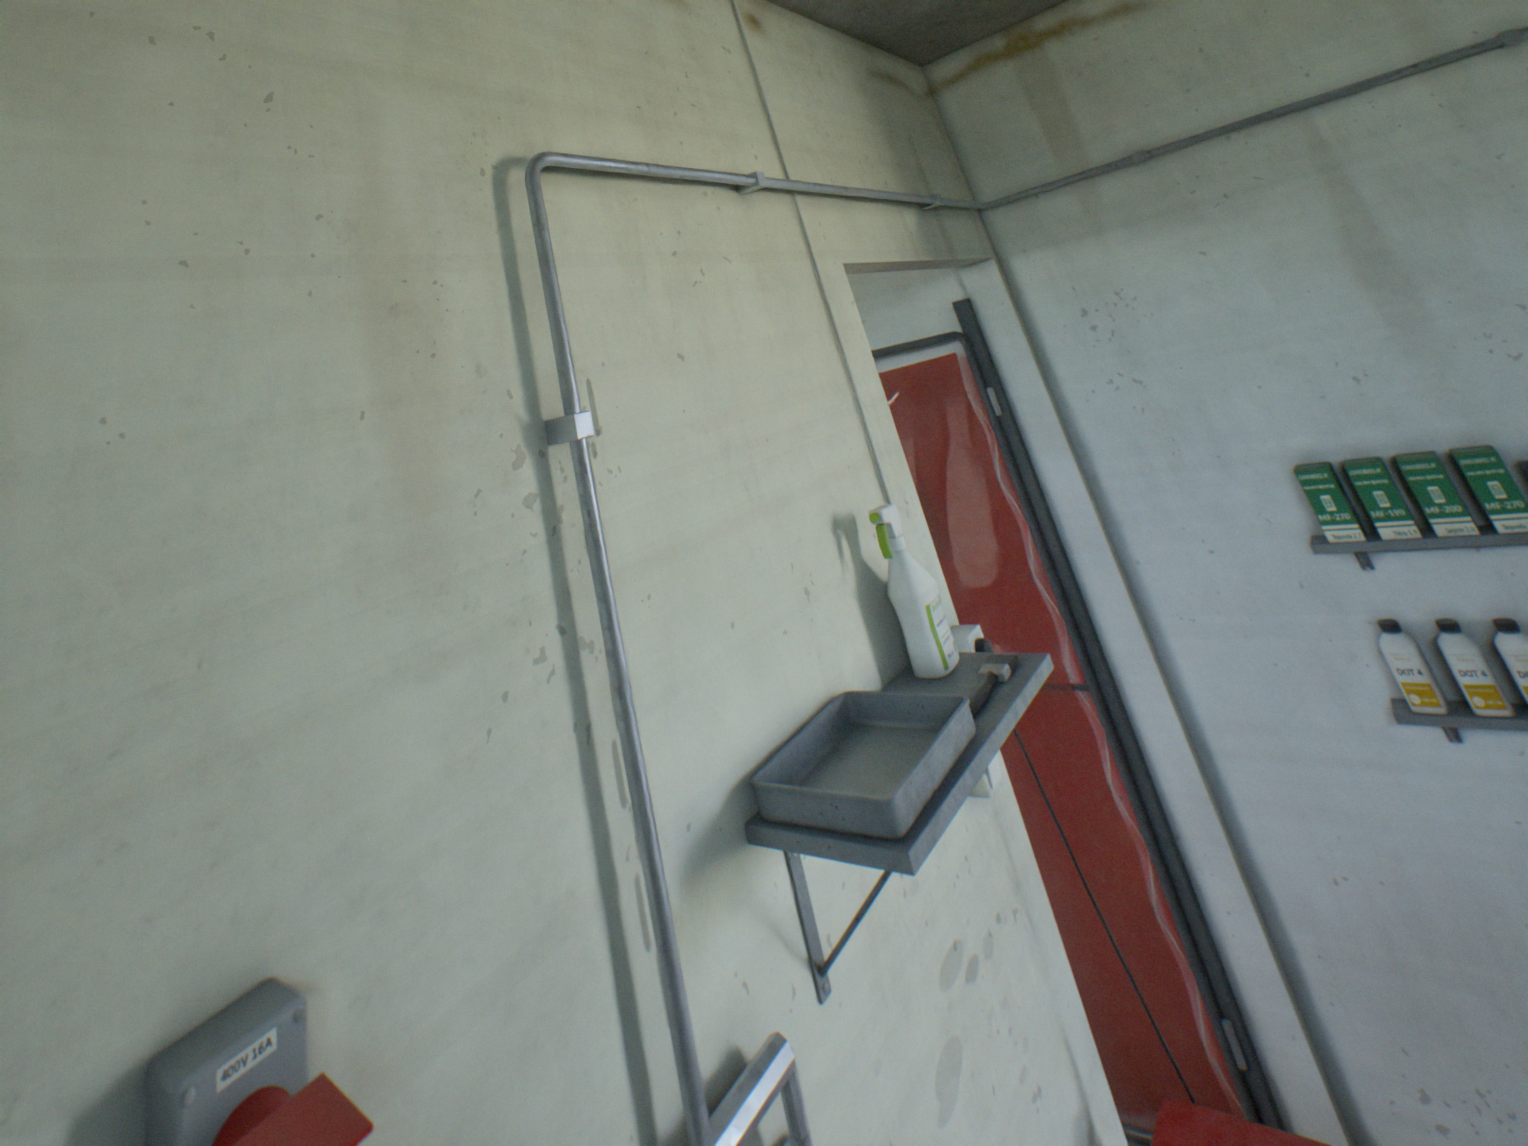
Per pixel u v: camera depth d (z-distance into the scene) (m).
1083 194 2.411
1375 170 1.981
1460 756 1.745
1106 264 2.342
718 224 1.455
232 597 0.675
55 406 0.642
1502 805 1.695
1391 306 1.925
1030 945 1.242
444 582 0.812
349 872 0.654
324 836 0.652
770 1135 0.817
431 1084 0.635
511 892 0.736
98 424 0.658
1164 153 2.286
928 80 2.793
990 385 2.433
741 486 1.201
